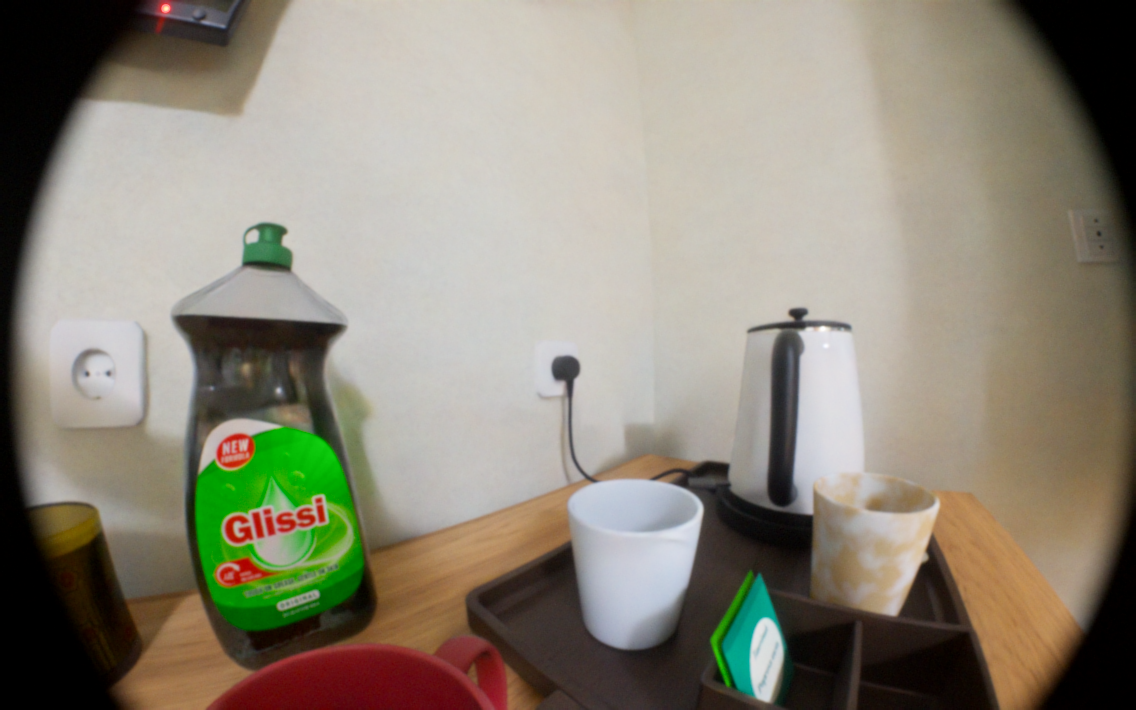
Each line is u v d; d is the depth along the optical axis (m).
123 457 0.134
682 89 0.638
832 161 0.452
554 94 0.491
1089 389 0.191
